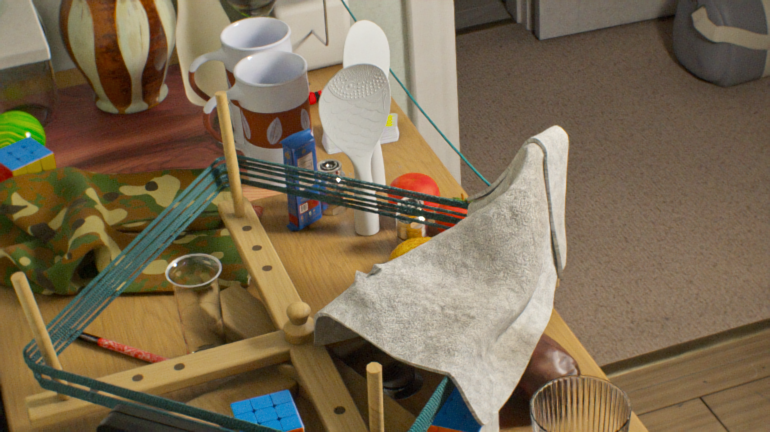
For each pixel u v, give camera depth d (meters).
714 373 2.804
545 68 3.843
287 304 1.482
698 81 3.736
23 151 1.744
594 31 3.998
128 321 1.552
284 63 1.737
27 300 1.310
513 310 1.360
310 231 1.670
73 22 1.836
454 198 1.641
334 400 1.356
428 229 1.618
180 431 1.143
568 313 2.984
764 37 3.610
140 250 1.492
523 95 3.732
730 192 3.310
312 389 1.371
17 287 1.301
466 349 1.304
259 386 1.423
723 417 2.701
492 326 1.339
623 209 3.281
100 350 1.514
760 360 2.827
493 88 3.772
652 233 3.197
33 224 1.665
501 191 1.449
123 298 1.587
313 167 1.641
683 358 2.845
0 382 1.484
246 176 1.774
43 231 1.658
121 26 1.825
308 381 1.381
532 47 3.944
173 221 1.692
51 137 1.882
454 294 1.368
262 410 1.336
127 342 1.523
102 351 1.513
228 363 1.410
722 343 2.872
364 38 1.631
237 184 1.599
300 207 1.651
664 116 3.603
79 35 1.836
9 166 1.718
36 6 2.007
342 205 1.573
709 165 3.408
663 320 2.946
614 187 3.356
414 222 1.542
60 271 1.566
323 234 1.664
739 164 3.403
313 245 1.647
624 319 2.956
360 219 1.645
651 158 3.448
